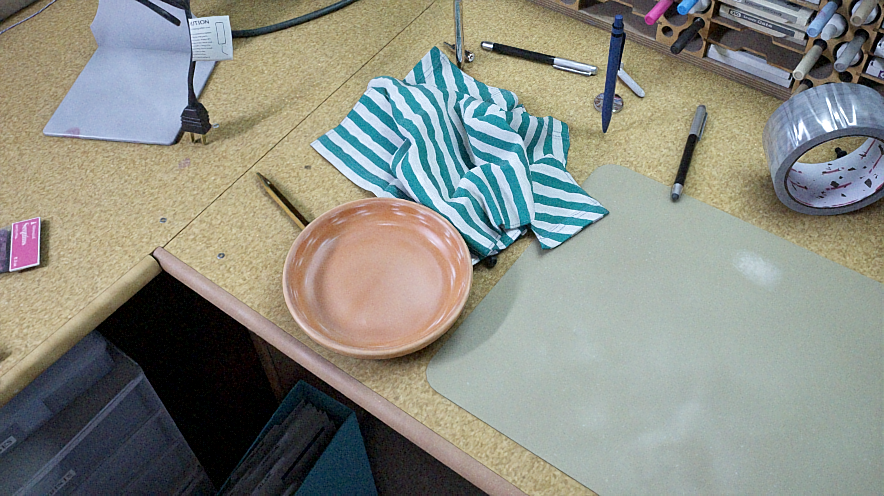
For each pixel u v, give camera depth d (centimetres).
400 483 143.2
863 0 72.6
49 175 85.6
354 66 94.2
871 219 76.8
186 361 137.2
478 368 68.8
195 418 152.9
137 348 163.1
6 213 82.5
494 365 68.9
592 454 63.5
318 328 70.1
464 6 100.3
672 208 78.6
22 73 96.4
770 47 86.9
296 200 81.7
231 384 141.2
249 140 87.4
